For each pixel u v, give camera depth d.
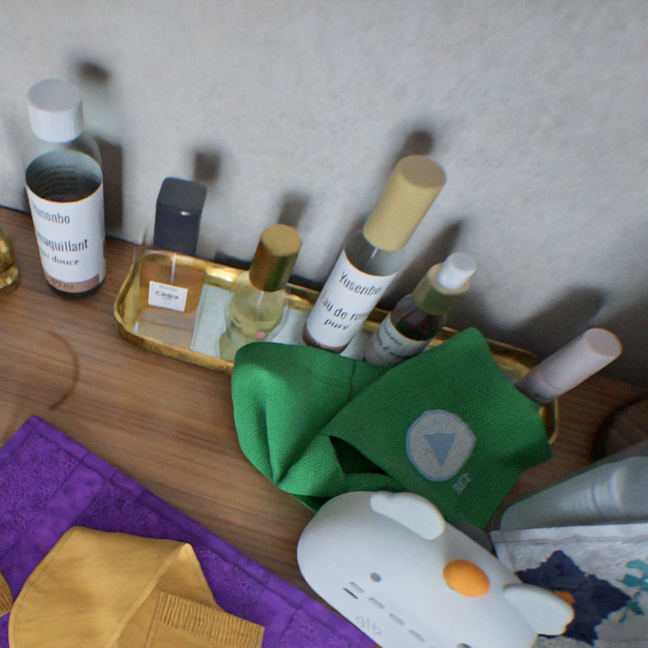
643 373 0.374
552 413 0.352
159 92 0.304
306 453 0.307
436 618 0.220
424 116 0.273
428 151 0.287
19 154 0.374
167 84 0.299
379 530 0.231
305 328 0.357
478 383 0.330
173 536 0.313
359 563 0.235
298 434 0.336
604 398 0.375
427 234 0.331
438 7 0.233
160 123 0.321
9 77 0.325
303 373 0.337
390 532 0.228
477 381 0.330
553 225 0.302
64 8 0.280
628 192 0.275
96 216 0.325
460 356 0.322
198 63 0.284
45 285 0.391
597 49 0.229
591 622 0.266
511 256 0.327
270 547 0.318
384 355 0.344
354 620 0.278
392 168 0.302
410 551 0.222
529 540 0.289
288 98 0.286
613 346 0.293
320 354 0.349
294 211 0.346
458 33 0.239
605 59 0.231
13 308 0.381
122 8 0.272
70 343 0.371
